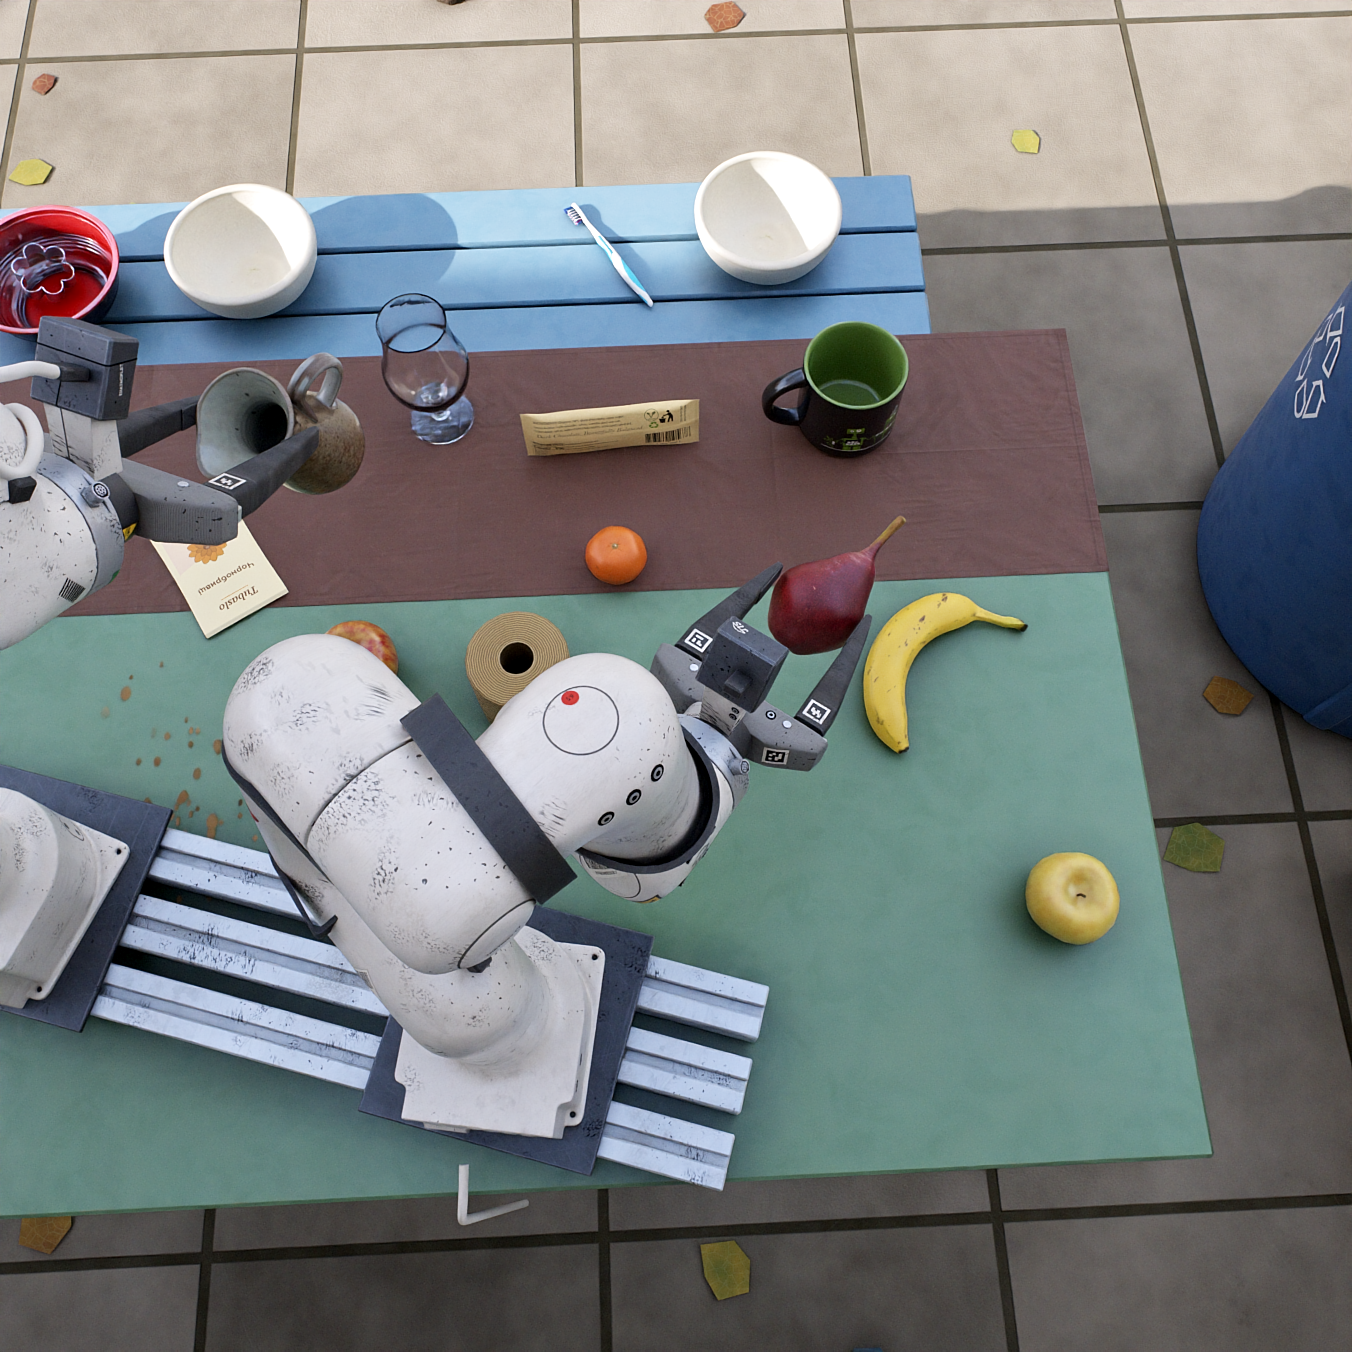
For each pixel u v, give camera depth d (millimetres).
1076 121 2293
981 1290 1623
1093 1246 1641
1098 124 2290
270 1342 1601
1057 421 1218
